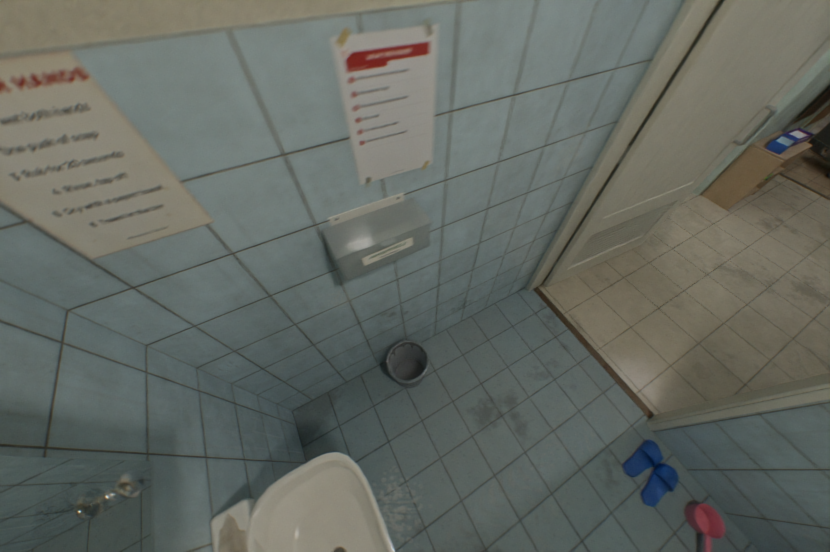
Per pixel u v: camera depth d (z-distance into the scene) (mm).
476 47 612
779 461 1070
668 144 1273
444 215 982
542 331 1884
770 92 1327
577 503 1375
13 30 331
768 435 1067
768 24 953
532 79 748
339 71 516
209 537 672
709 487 1388
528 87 761
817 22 1069
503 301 2006
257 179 583
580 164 1193
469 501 1368
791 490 1074
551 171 1120
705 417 1253
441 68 607
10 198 423
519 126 850
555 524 1328
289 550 739
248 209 620
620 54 843
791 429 996
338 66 509
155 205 524
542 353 1798
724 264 2255
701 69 966
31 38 341
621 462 1476
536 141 940
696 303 2041
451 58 602
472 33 586
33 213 448
